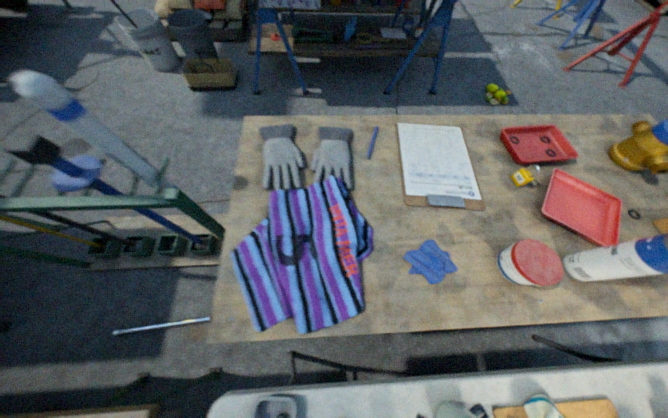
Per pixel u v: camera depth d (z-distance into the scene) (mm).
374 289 508
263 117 736
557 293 520
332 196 578
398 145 701
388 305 494
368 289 507
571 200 628
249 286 498
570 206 619
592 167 696
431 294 508
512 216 607
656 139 622
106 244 1288
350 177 643
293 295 469
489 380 488
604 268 471
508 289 519
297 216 564
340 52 1794
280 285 481
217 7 2143
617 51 2144
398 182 642
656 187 671
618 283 536
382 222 583
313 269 512
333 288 492
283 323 470
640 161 661
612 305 512
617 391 488
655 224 609
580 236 588
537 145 723
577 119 793
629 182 675
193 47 1890
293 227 527
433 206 607
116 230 1332
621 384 494
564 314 500
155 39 1835
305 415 450
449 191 630
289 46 1635
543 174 676
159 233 1335
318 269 510
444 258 536
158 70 2042
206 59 1913
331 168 627
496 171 674
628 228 604
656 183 678
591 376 499
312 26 1947
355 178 642
